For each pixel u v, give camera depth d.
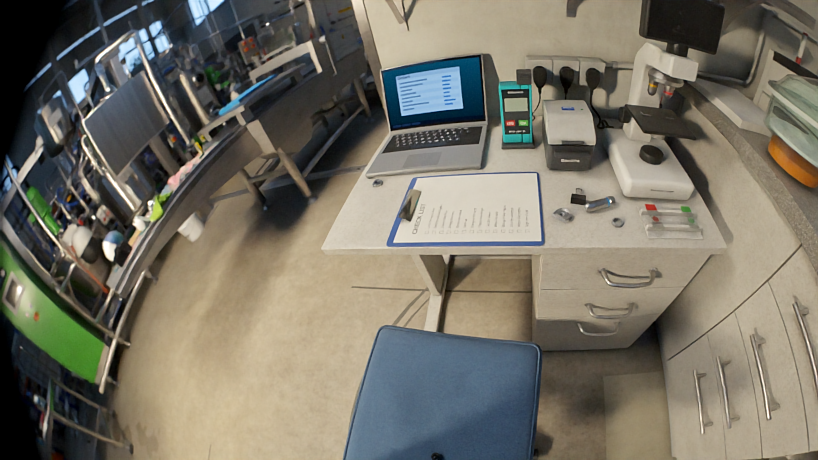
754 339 0.403
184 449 0.722
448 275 1.378
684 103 0.684
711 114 0.518
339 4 3.878
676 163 0.558
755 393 0.392
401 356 0.670
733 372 0.489
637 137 0.616
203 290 1.489
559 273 0.616
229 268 1.595
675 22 0.306
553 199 0.587
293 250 1.613
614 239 0.507
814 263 0.255
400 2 0.545
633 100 0.558
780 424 0.287
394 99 0.759
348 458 0.517
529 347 0.675
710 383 0.577
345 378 1.084
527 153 0.703
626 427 0.867
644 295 0.677
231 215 2.058
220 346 1.187
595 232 0.522
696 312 0.704
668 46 0.359
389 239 0.558
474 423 0.568
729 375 0.502
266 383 1.058
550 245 0.513
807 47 0.348
